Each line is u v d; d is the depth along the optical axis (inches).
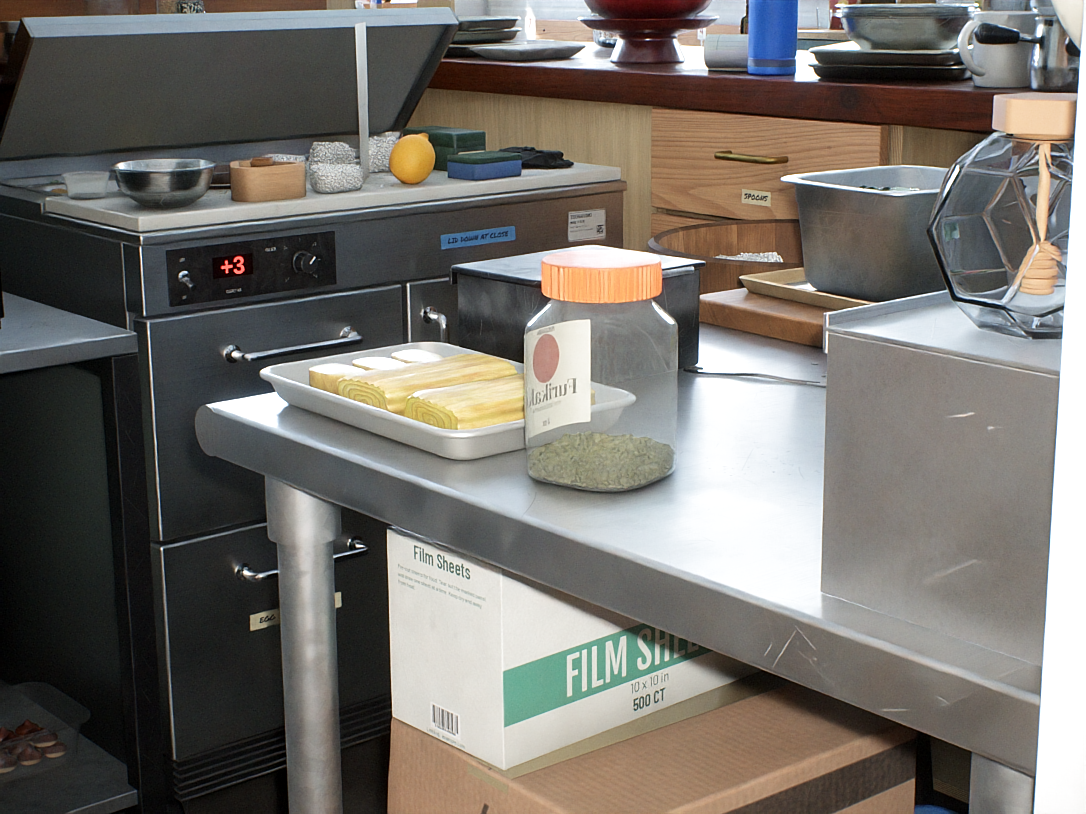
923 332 34.24
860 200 59.97
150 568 87.26
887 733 52.79
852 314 35.34
